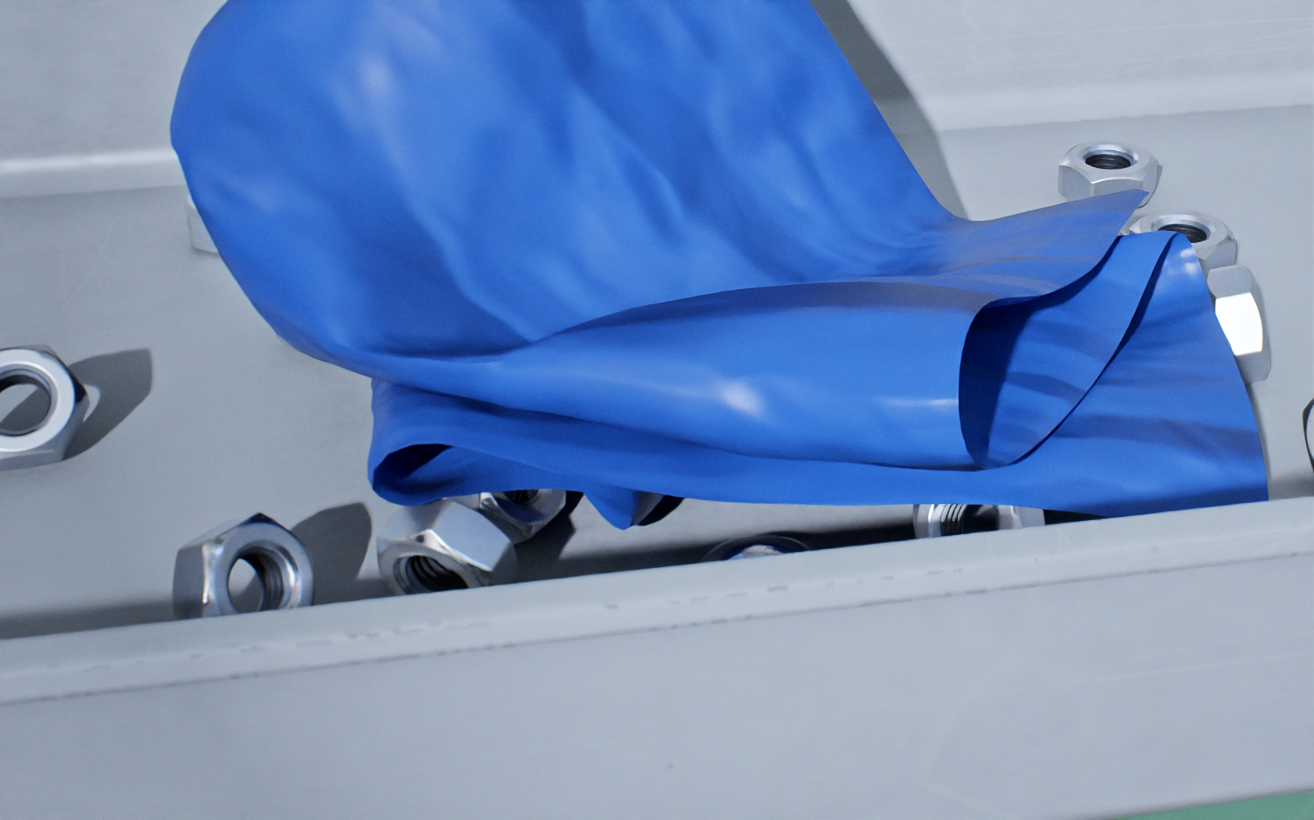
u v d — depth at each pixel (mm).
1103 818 259
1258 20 451
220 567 274
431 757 228
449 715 225
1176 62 451
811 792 243
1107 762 251
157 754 220
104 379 345
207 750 221
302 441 330
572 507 316
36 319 362
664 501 317
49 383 321
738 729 235
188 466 323
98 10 401
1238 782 258
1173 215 387
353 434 332
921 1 434
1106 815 258
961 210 406
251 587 297
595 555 305
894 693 237
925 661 236
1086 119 444
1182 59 451
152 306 367
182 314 365
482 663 222
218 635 211
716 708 233
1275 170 424
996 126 440
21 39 399
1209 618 241
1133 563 229
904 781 245
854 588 223
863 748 241
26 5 398
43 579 298
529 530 302
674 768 237
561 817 237
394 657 214
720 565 223
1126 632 240
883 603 224
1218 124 443
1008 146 432
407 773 229
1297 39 455
